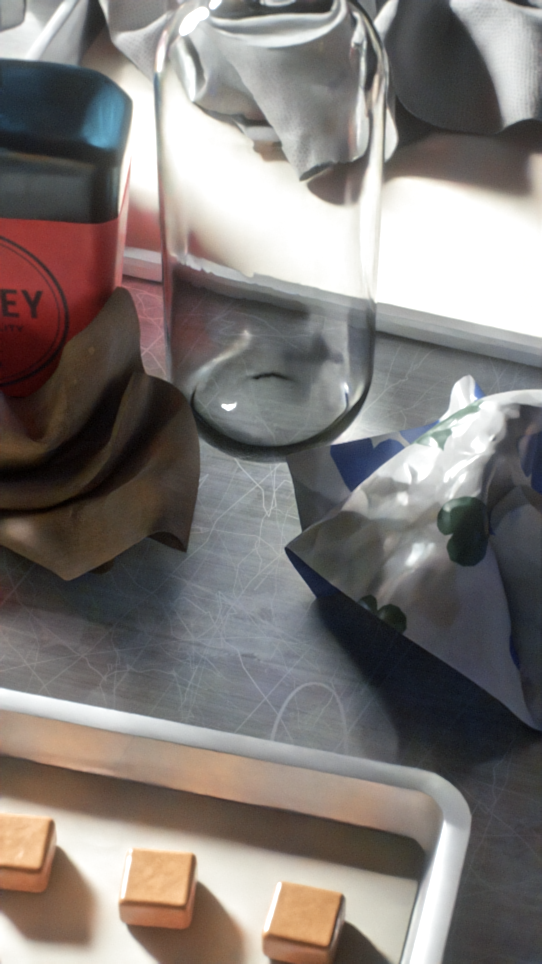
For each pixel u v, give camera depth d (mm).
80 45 1169
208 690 885
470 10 1147
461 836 807
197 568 929
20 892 814
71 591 920
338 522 901
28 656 896
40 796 843
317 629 906
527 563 880
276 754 832
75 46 1164
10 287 927
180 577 926
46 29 1148
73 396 927
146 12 1179
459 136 1121
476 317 1028
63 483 934
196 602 916
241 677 889
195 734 838
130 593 919
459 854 801
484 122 1125
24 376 960
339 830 833
